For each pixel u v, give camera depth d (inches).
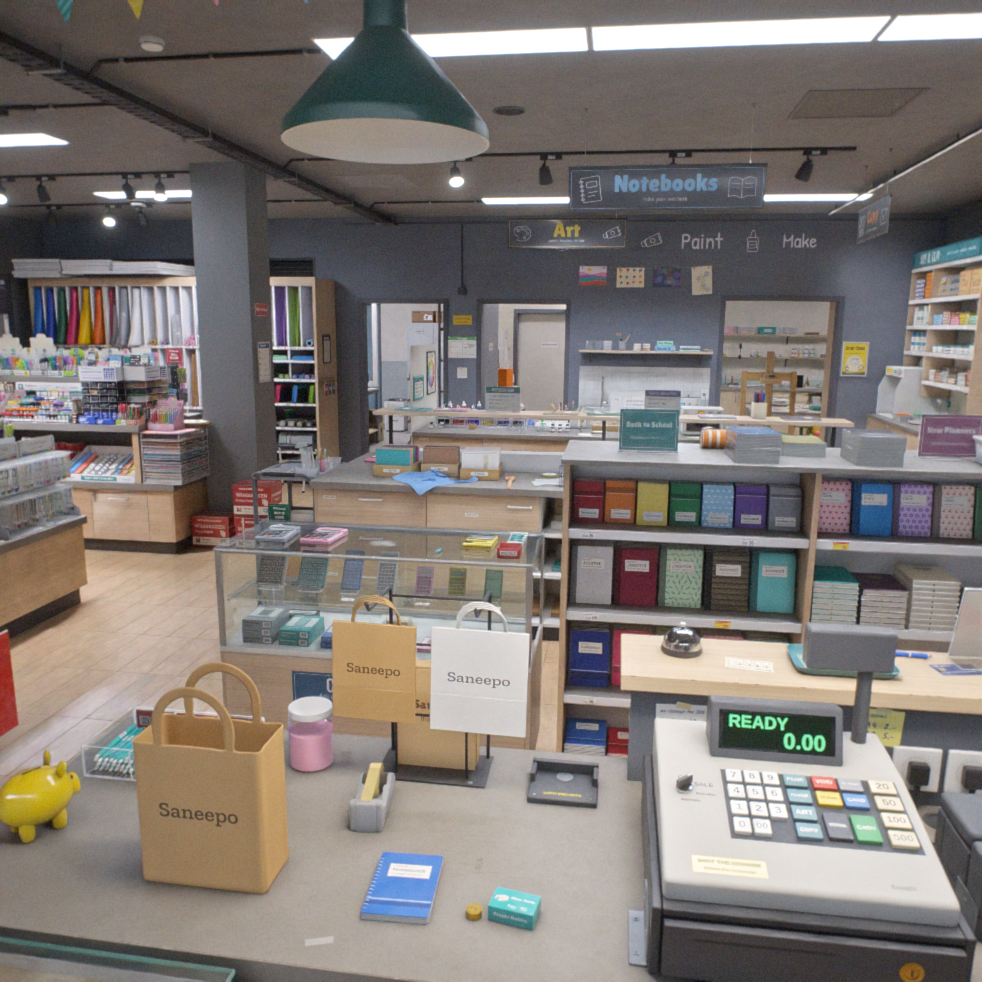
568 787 61.97
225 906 49.47
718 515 115.63
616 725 127.94
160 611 205.60
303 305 360.40
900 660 64.34
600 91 171.82
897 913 42.48
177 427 253.80
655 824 50.95
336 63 41.29
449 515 184.28
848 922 42.48
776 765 52.41
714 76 160.65
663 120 195.06
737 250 351.56
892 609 110.05
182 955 45.95
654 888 45.04
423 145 48.94
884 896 42.65
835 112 185.29
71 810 59.08
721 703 53.77
